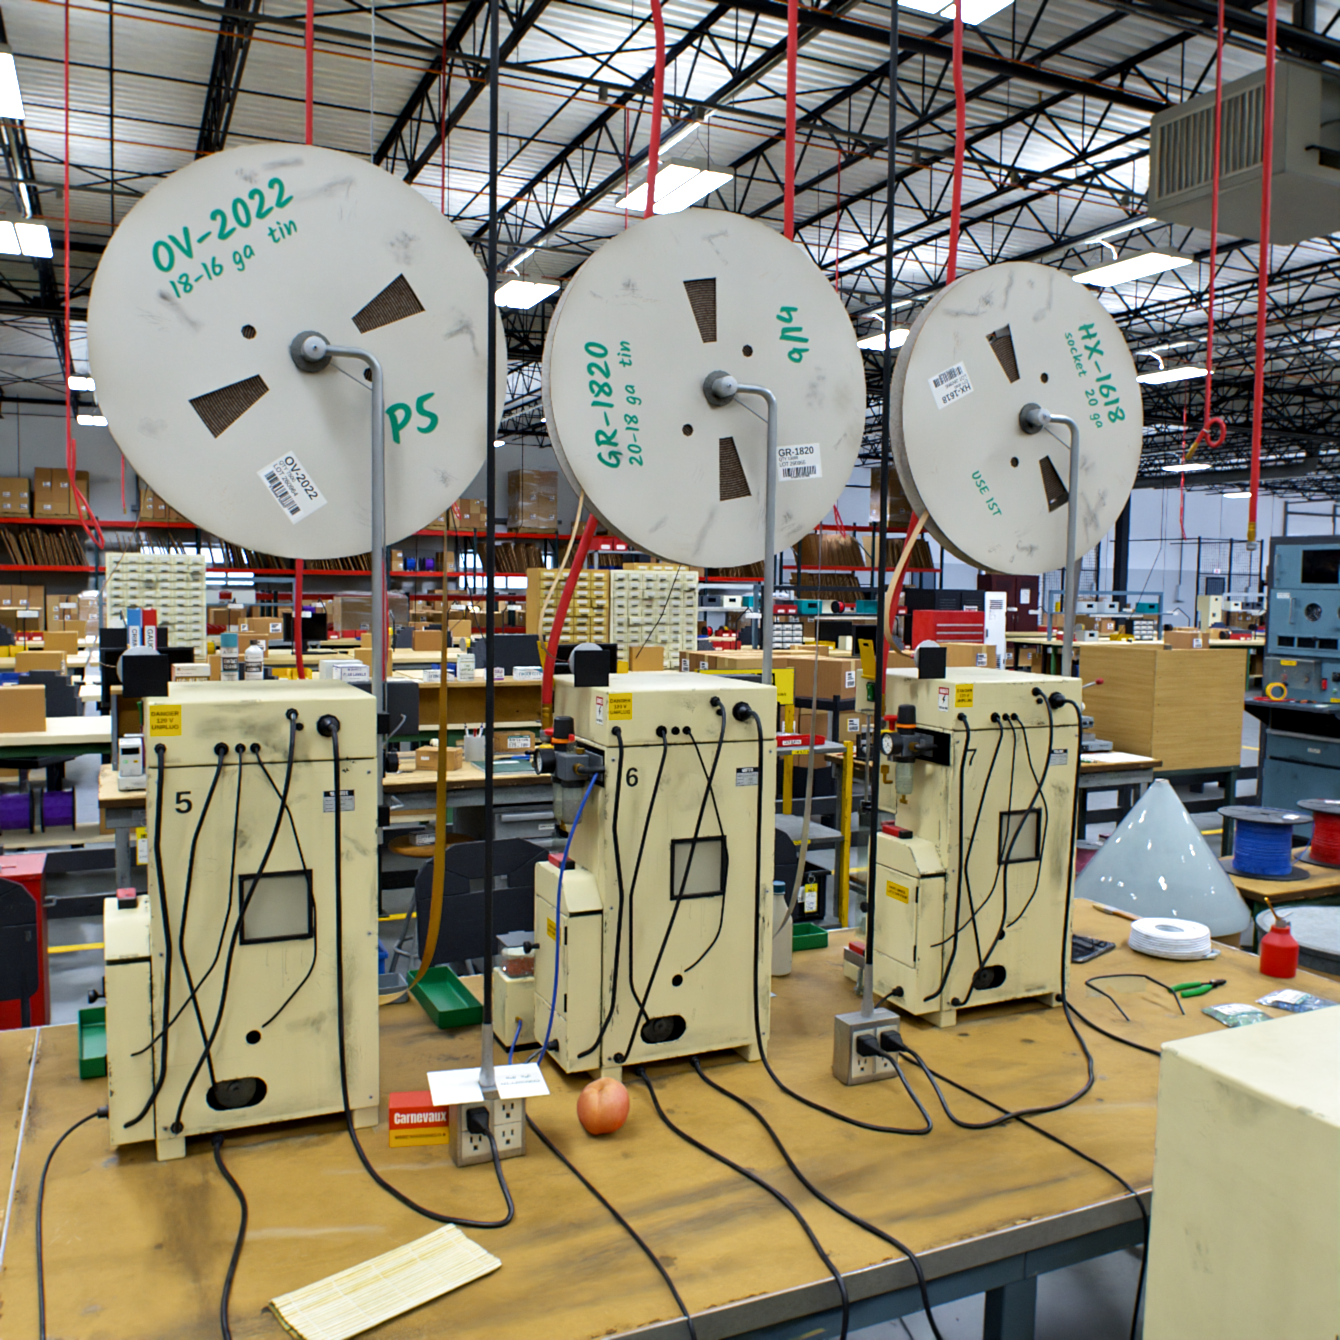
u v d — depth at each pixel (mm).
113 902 1719
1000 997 2264
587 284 1906
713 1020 2004
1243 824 4050
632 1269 1417
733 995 2016
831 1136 1772
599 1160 1687
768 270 2040
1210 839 7562
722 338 2013
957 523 2246
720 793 1977
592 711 1938
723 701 1967
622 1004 1930
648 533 1983
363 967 1748
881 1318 1486
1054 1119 1836
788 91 2187
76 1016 4215
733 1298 1361
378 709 1783
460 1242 1448
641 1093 1913
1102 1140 1766
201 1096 1665
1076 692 2287
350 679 4687
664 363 1972
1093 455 2375
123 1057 1622
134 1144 1701
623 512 1961
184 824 1630
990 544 2282
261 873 1627
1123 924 2918
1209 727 5803
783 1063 2043
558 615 2018
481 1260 1410
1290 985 2473
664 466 1986
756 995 1961
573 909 1888
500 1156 1681
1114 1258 2790
